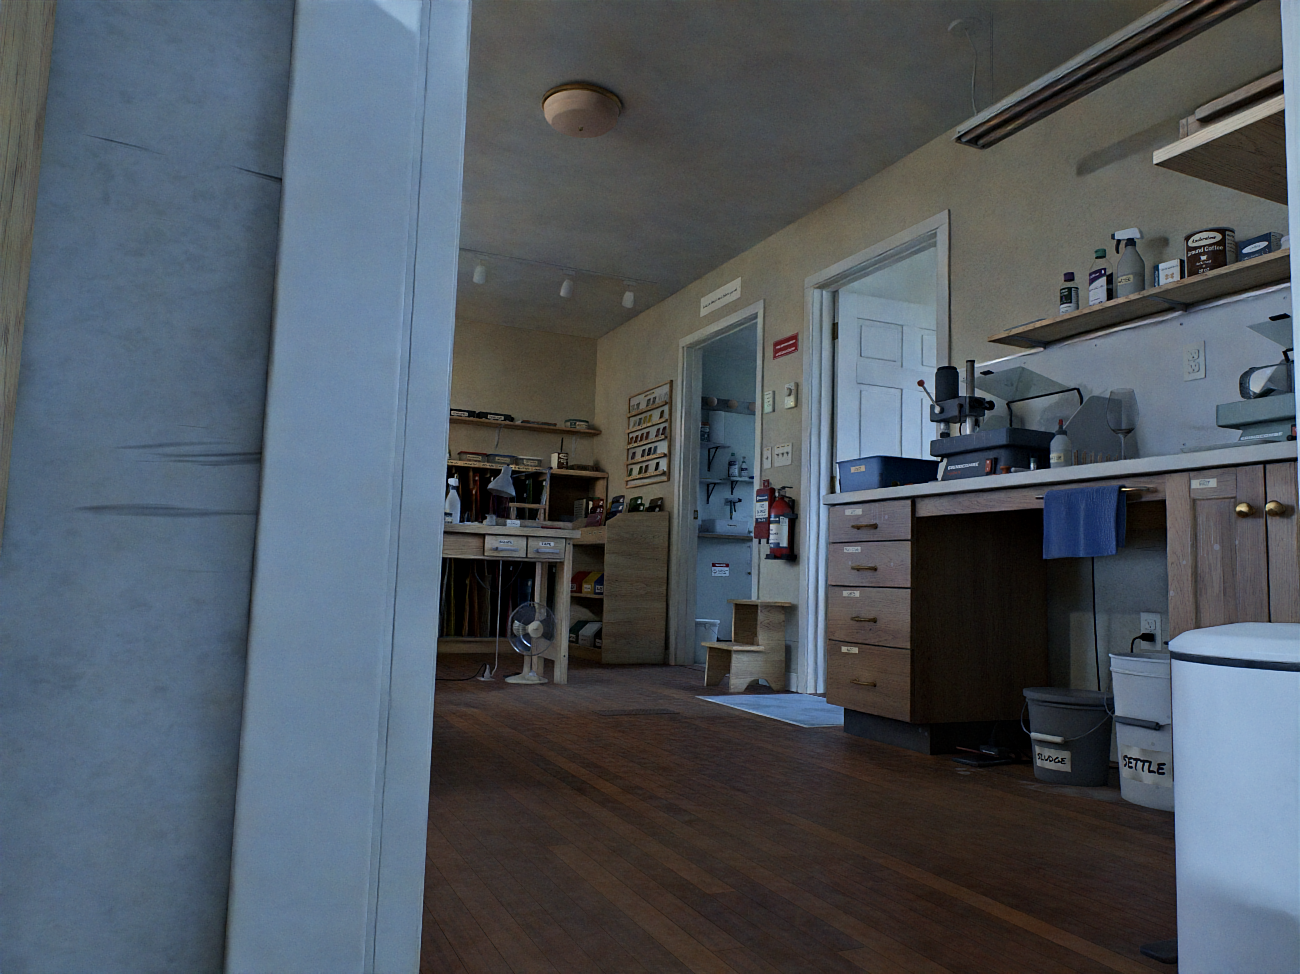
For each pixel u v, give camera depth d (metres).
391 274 0.450
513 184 4.630
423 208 0.473
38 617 0.392
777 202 4.744
